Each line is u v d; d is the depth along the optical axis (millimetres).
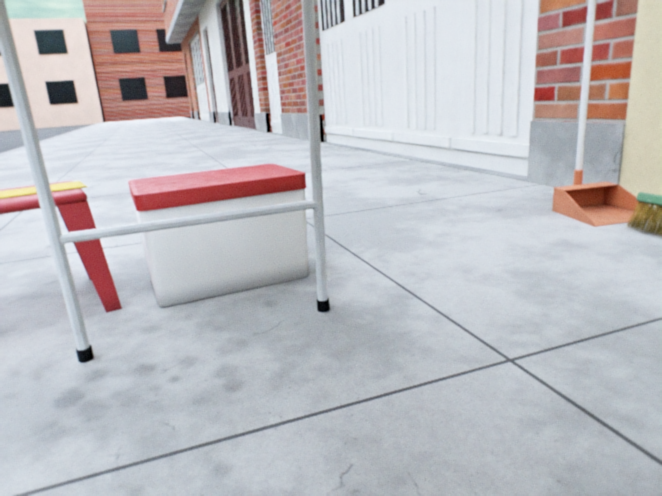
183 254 1145
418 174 2783
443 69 3015
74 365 924
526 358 845
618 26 1809
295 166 3458
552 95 2149
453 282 1198
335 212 2004
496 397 745
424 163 3188
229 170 1370
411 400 751
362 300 1129
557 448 633
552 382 772
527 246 1426
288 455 652
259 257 1224
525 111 2426
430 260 1363
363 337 956
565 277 1182
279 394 789
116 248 1693
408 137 3513
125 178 3429
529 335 921
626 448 625
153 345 981
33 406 802
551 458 617
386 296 1142
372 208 2030
